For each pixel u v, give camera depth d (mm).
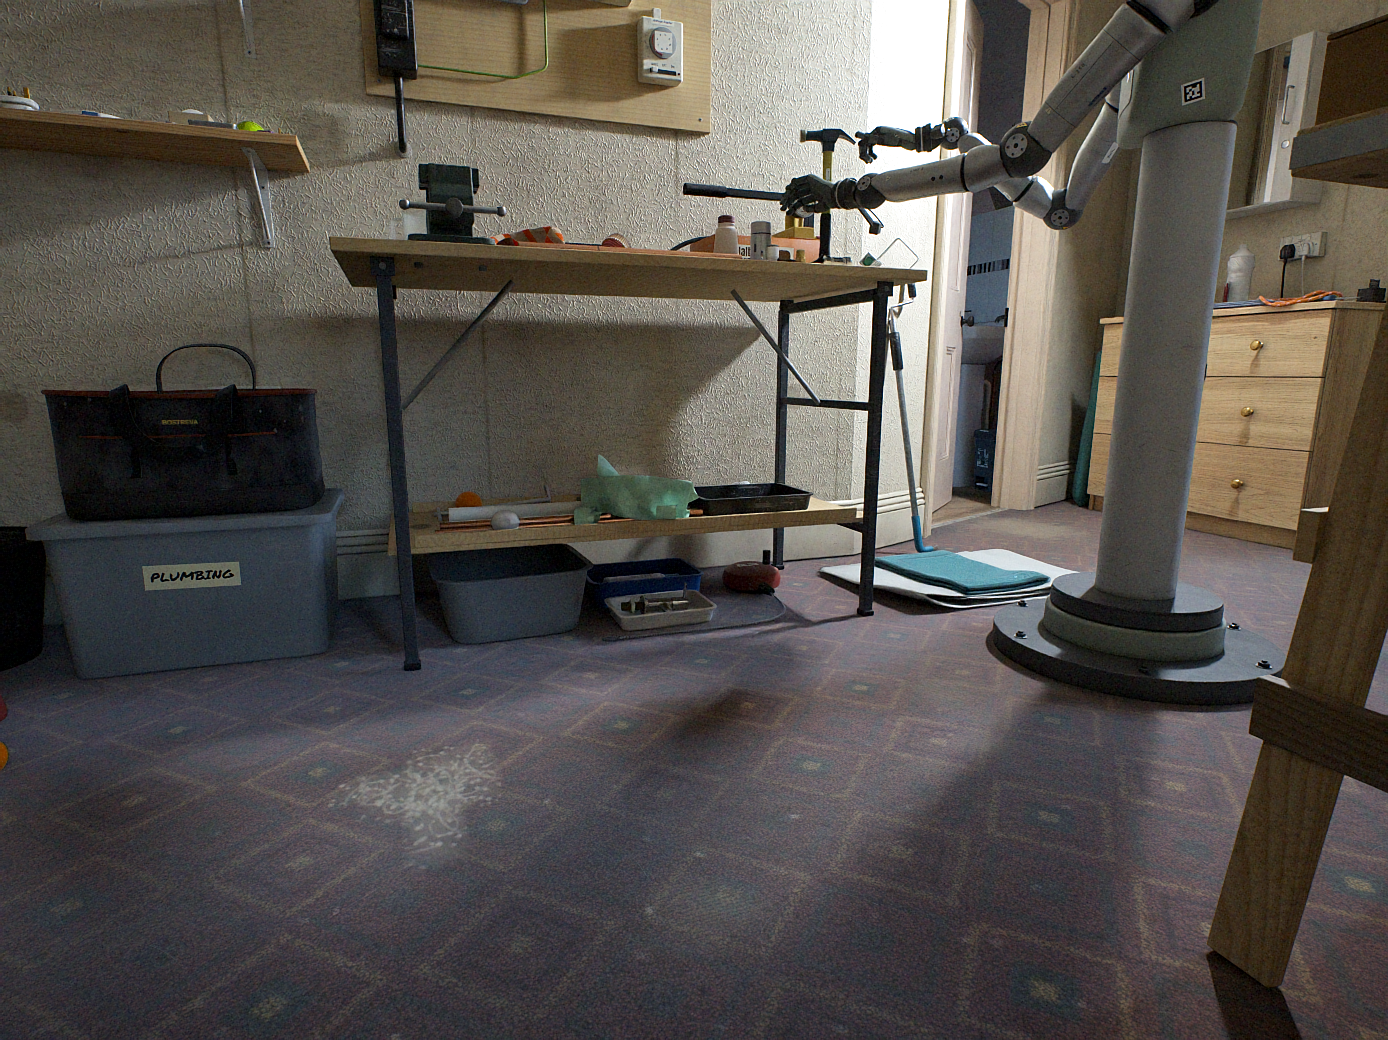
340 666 1584
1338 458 2616
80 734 1284
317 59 1809
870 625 1849
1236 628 1677
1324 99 663
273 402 1571
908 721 1339
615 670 1566
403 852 970
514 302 2060
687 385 2269
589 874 929
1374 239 2796
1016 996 748
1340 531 731
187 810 1062
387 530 2050
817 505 2073
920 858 961
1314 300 2574
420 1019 720
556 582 1733
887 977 771
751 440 2372
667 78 2028
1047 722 1336
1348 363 2543
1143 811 1065
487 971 778
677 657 1638
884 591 2138
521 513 1849
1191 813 1060
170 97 1729
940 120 2562
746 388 2335
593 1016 724
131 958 794
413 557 2073
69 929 835
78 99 1675
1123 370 1546
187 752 1224
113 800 1087
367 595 2051
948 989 756
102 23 1665
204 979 767
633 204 2118
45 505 1791
